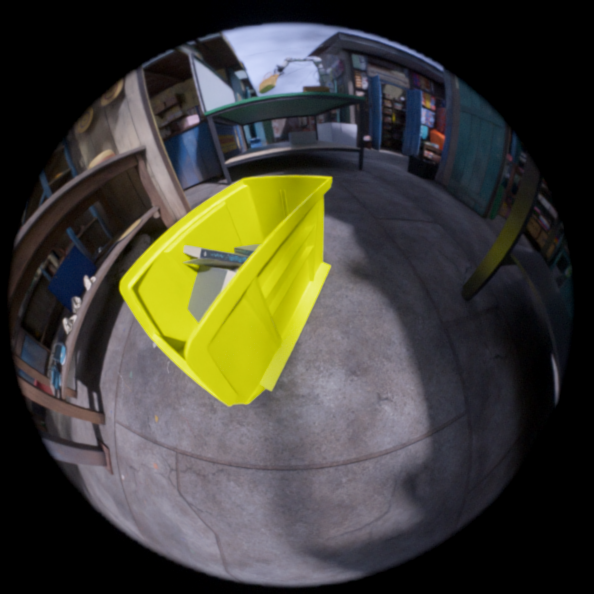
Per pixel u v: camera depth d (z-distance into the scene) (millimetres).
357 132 2413
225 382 177
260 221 476
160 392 324
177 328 339
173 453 232
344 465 213
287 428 272
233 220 390
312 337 373
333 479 198
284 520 142
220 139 1372
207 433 270
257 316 234
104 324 497
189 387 332
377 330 360
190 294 346
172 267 281
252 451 247
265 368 325
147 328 267
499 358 225
